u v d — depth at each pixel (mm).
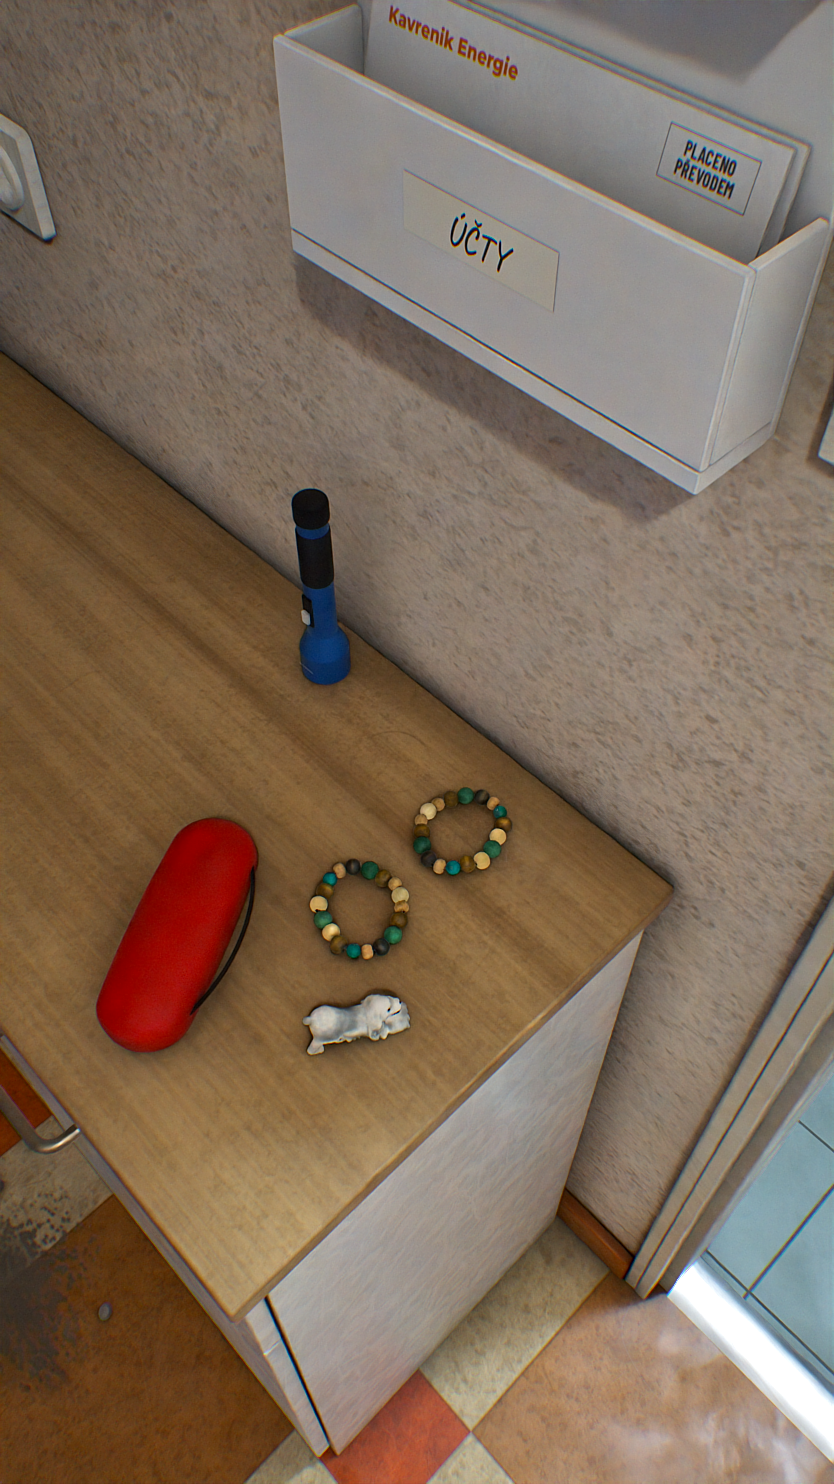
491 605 765
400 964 751
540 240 477
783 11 407
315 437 809
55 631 924
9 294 1063
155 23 680
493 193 482
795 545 545
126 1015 691
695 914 796
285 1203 663
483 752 852
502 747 863
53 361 1077
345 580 896
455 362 651
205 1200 665
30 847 805
